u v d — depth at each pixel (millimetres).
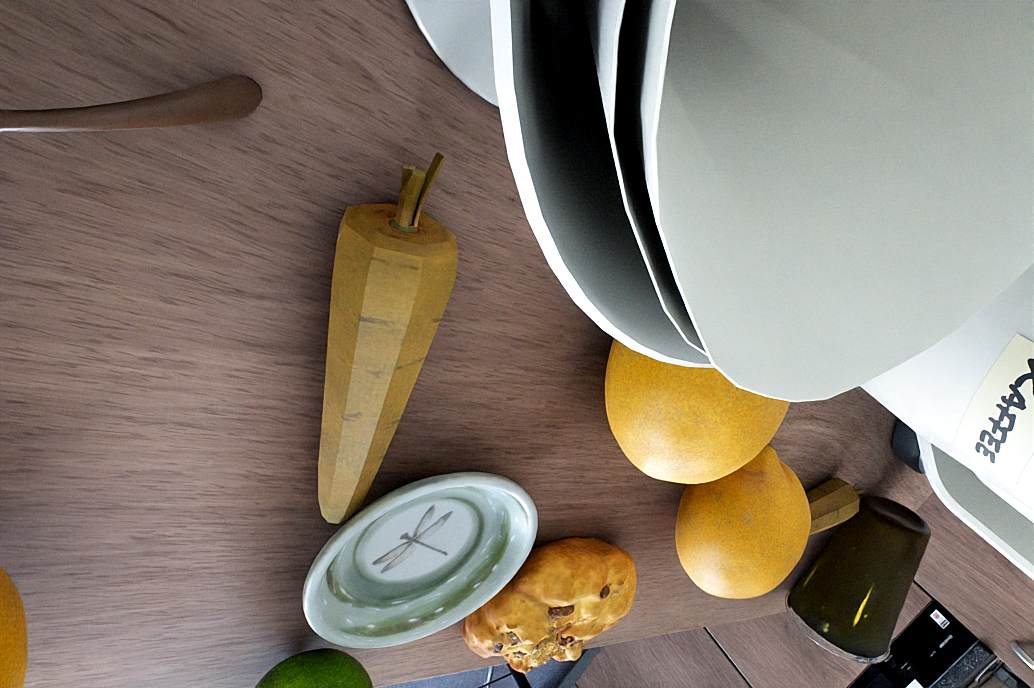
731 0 157
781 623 1981
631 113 91
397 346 185
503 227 214
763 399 232
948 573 1692
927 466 367
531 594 313
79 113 122
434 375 236
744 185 145
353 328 179
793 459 447
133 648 238
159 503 208
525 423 278
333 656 276
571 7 160
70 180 147
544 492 315
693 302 98
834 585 553
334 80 163
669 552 431
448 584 299
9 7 126
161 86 146
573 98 136
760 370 117
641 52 76
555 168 106
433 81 176
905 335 140
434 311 185
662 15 64
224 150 160
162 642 244
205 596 241
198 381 191
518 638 320
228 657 267
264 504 230
